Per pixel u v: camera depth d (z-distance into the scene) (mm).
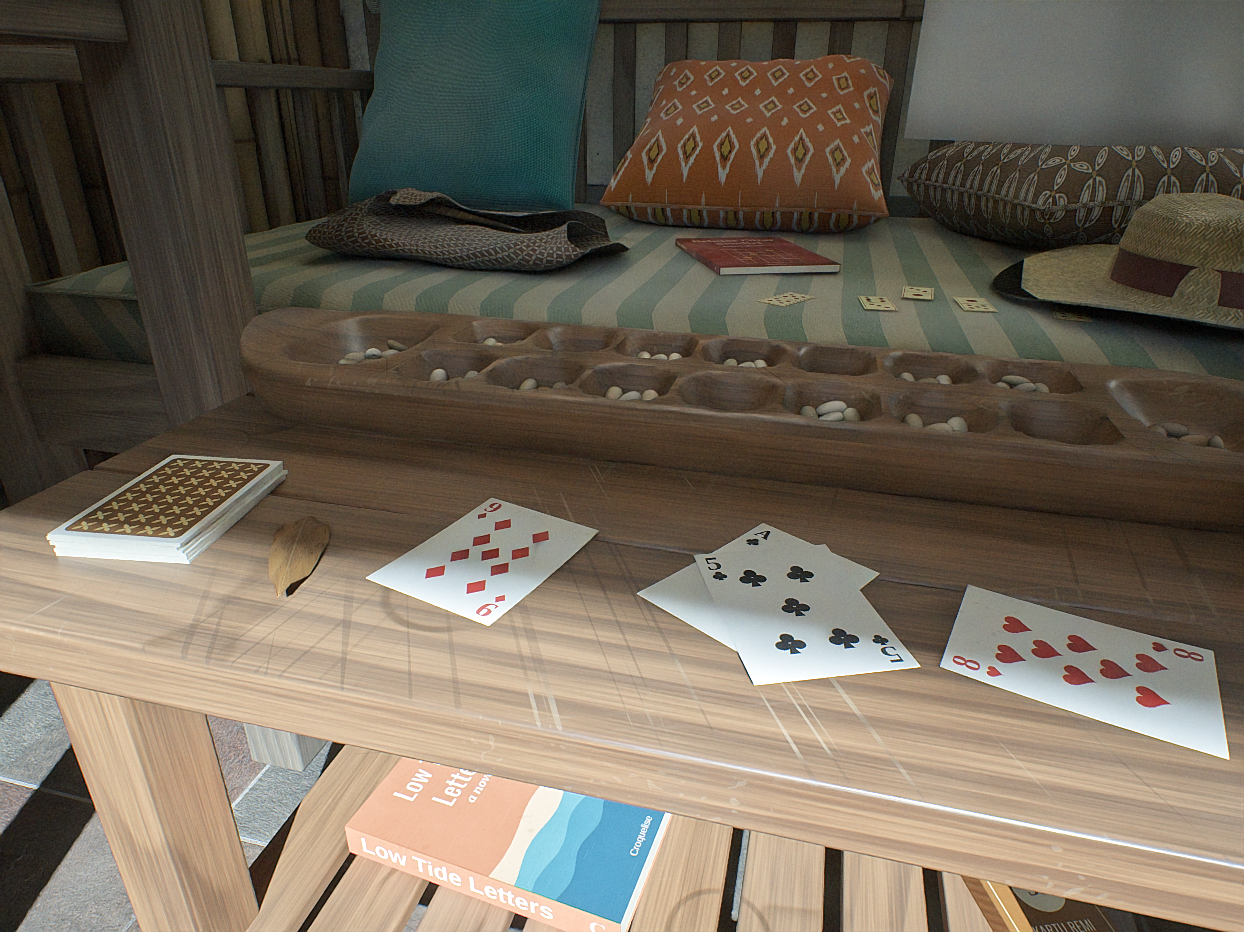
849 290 846
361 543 368
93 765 403
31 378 876
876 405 441
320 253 1005
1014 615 320
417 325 588
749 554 357
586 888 491
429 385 453
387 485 424
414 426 467
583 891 489
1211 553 369
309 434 486
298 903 505
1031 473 385
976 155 1125
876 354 518
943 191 1186
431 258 910
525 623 313
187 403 627
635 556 361
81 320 876
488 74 1274
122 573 343
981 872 240
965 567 356
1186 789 241
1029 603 328
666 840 552
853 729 263
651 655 296
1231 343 670
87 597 326
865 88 1257
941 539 378
